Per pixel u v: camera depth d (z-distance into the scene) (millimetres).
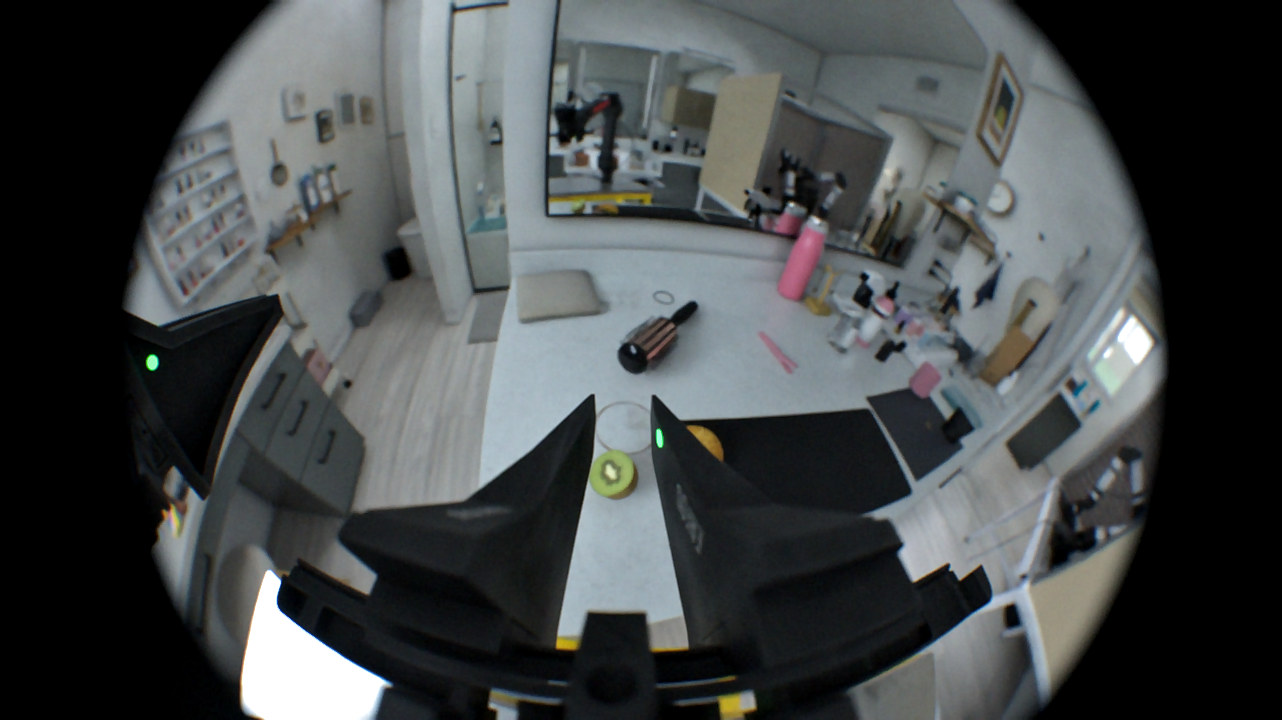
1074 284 473
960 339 666
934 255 792
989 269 1074
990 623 583
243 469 429
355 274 1527
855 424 441
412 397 1311
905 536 1075
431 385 1385
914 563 962
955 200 571
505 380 419
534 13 244
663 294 631
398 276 2014
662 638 790
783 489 349
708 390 459
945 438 445
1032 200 620
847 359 575
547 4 236
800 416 439
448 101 1021
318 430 700
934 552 989
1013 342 524
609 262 636
